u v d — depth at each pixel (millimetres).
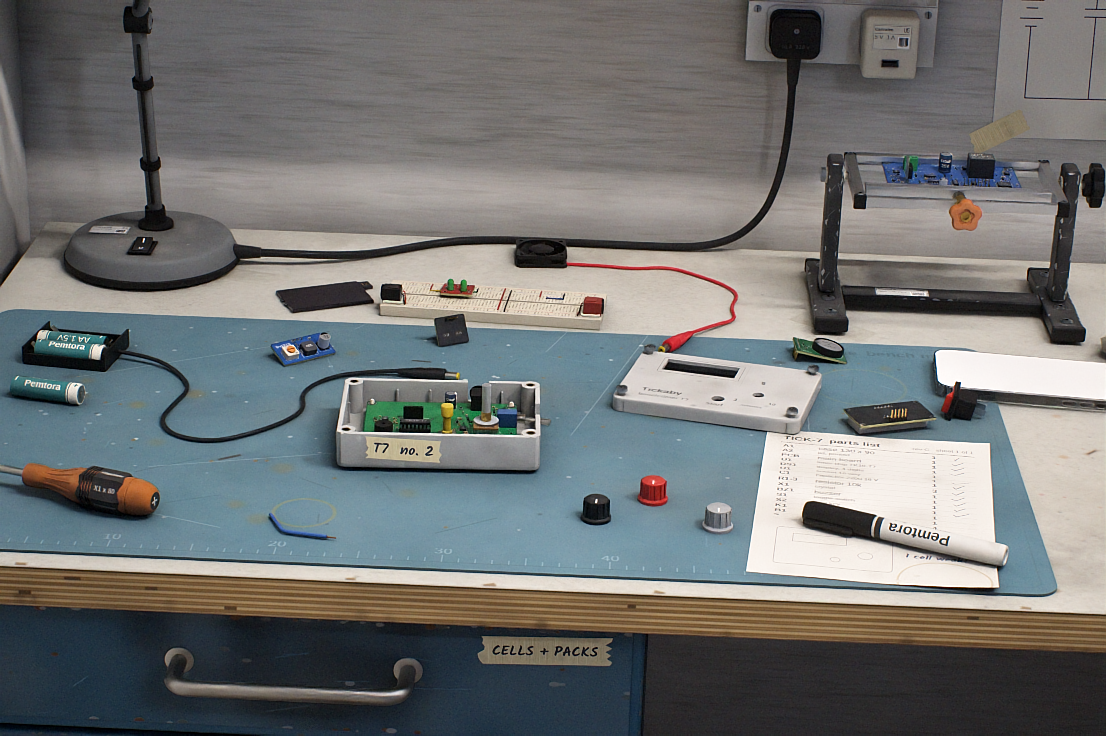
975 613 1376
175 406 1601
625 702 1440
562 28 1885
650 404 1606
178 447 1541
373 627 1427
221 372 1657
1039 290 1821
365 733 1457
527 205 1944
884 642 1386
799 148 1916
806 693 2111
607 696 1439
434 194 1944
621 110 1910
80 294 1794
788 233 1944
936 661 2094
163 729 1462
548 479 1512
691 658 2102
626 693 1437
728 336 1752
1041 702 2105
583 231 1951
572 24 1884
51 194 1957
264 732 1459
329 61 1904
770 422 1585
